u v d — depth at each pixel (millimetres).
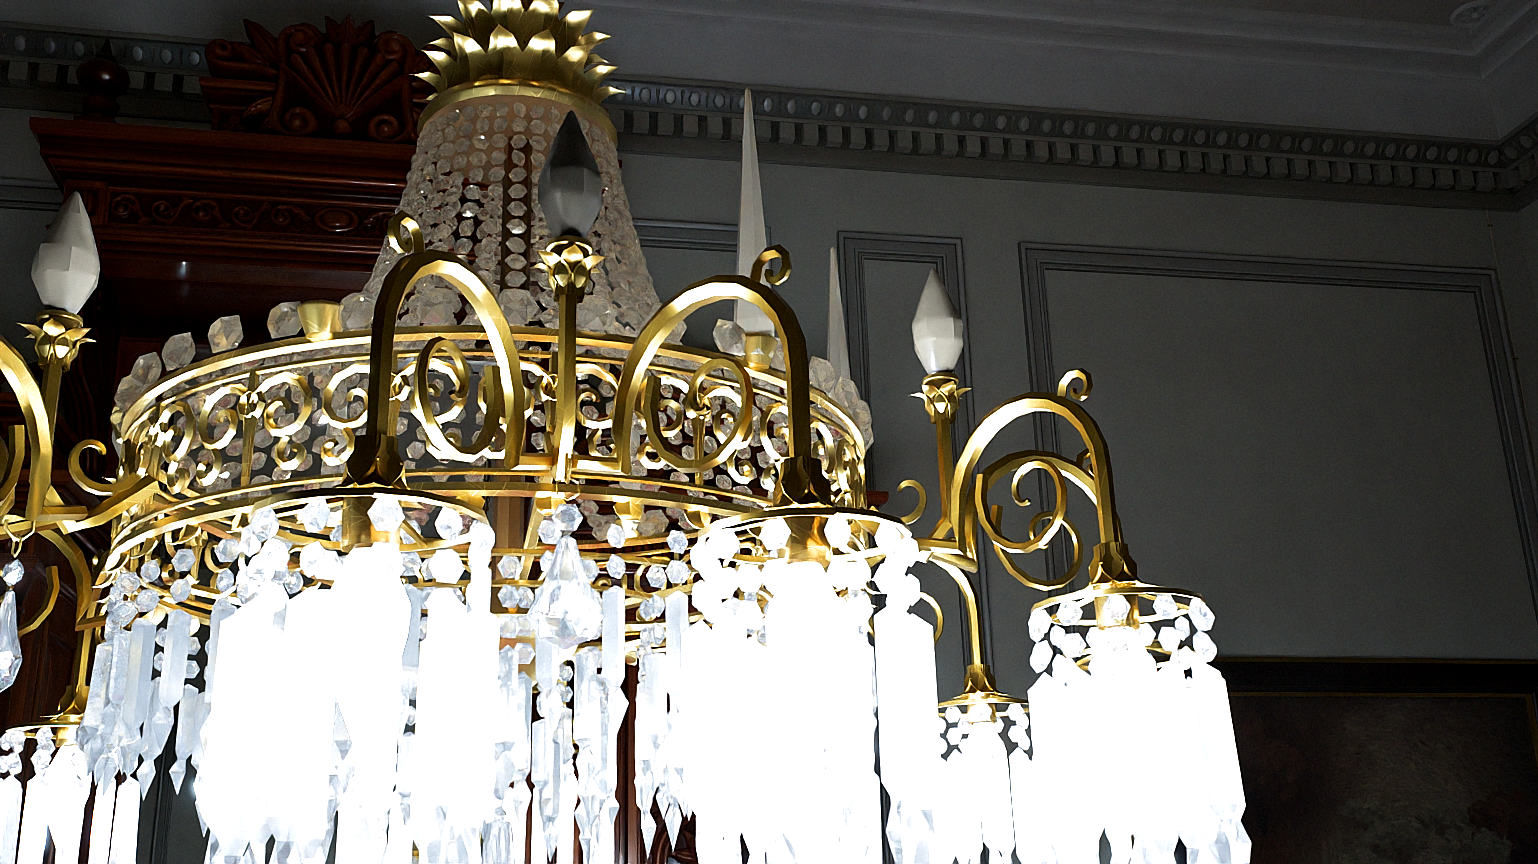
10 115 3301
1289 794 3350
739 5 3547
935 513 3429
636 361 762
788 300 3526
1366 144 3921
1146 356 3666
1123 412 3605
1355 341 3796
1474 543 3678
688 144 3594
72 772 1195
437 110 1110
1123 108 3789
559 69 1129
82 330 865
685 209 3548
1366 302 3840
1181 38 3754
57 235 873
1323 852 3328
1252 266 3797
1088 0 3641
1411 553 3636
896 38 3657
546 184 795
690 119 3582
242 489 832
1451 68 3905
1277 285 3804
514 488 810
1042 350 3606
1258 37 3747
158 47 3347
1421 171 3954
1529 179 3950
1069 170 3782
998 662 3346
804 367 691
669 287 3477
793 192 3619
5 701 2534
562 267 781
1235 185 3865
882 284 3588
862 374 3489
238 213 2945
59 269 865
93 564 1255
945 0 3587
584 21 1164
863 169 3674
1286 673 3406
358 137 3045
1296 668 3407
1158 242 3776
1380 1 3714
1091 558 3469
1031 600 3408
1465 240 3960
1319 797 3362
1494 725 3495
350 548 623
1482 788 3445
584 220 793
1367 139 3914
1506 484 3749
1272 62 3808
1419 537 3654
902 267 3613
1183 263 3761
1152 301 3718
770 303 708
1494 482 3744
